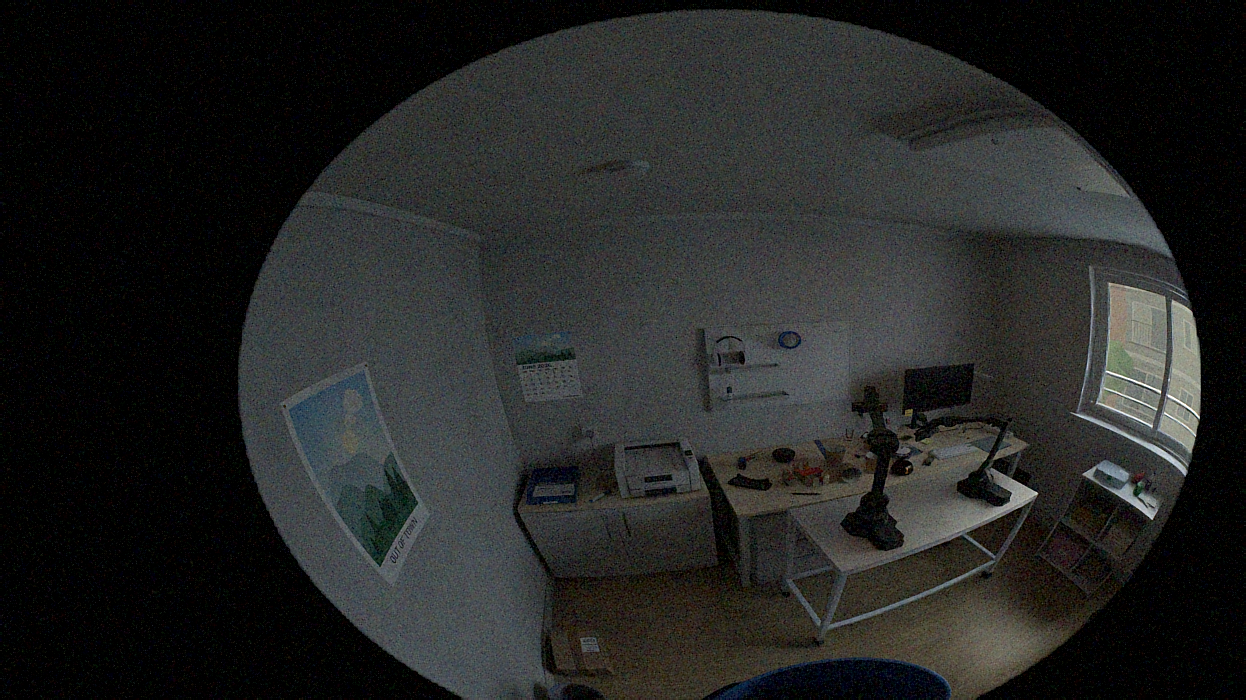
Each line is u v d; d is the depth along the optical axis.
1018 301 2.149
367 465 0.691
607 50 0.252
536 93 0.364
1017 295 2.143
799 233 1.955
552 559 1.817
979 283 2.283
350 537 0.493
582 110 0.490
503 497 1.648
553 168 0.840
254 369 0.262
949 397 2.203
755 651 1.360
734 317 2.045
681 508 1.843
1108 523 1.123
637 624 1.574
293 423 0.415
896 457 1.936
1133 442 1.243
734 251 1.927
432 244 1.136
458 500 1.180
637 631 1.517
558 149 0.695
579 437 2.093
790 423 2.320
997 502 1.371
